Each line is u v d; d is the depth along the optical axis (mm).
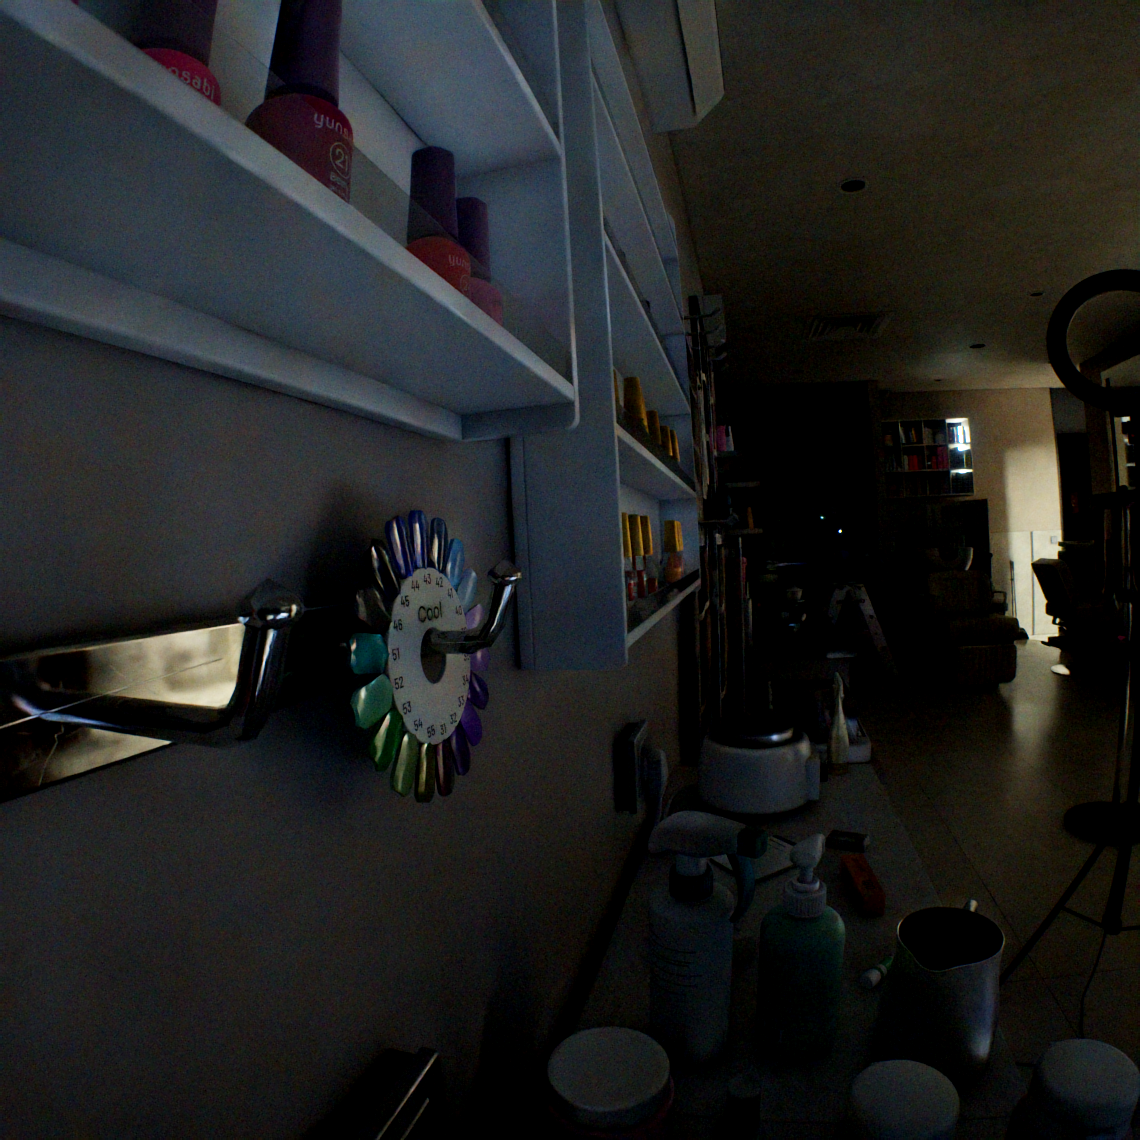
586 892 550
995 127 1856
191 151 87
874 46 1541
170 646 147
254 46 164
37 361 119
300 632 199
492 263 312
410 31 203
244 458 188
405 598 228
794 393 6357
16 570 115
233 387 183
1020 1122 219
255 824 181
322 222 118
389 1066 220
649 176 746
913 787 2627
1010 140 1919
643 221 622
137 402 148
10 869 105
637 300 520
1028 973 1284
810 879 403
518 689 414
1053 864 1766
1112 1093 191
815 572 6000
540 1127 341
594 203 392
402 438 286
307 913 199
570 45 392
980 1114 296
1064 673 4190
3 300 101
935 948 393
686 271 2293
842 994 448
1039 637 5795
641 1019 448
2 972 97
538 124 271
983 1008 322
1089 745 2748
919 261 3093
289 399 210
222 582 178
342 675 220
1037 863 1797
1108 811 1922
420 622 238
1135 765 1132
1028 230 2607
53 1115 97
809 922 394
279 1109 166
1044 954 1339
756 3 1414
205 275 133
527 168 306
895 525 6320
